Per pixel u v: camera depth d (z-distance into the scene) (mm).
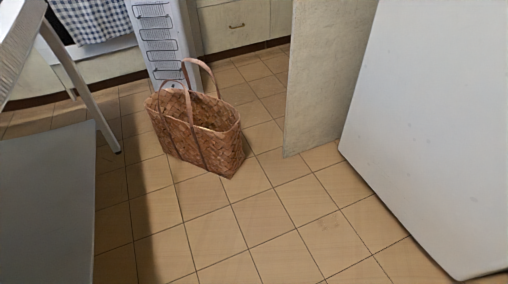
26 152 1070
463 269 788
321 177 1194
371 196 1115
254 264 948
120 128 1488
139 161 1311
